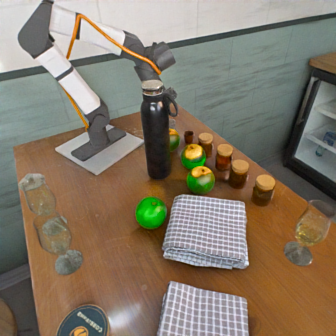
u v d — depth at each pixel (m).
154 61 0.762
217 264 0.532
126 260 0.569
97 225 0.644
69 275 0.547
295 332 0.454
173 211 0.589
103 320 0.470
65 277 0.544
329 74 1.584
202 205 0.593
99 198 0.715
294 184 2.077
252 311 0.483
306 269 0.542
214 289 0.515
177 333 0.397
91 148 0.865
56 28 0.631
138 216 0.596
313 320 0.468
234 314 0.423
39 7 0.587
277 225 0.630
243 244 0.525
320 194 1.986
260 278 0.530
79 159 0.830
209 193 0.718
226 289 0.515
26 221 0.661
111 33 0.675
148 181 0.763
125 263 0.564
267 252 0.575
